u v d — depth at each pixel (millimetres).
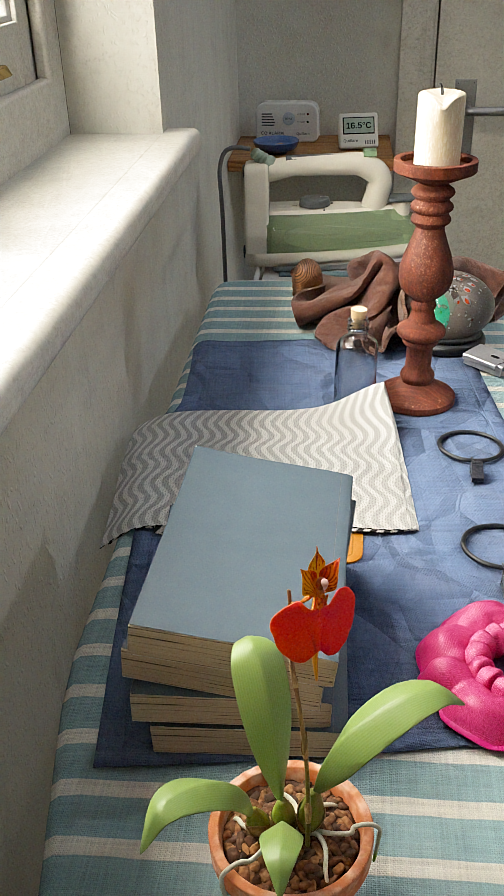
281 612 308
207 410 856
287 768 425
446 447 793
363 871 379
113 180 844
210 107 1390
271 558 517
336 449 784
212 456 602
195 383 919
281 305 1113
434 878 438
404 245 1270
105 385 814
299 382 916
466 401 867
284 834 355
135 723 526
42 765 664
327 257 1257
